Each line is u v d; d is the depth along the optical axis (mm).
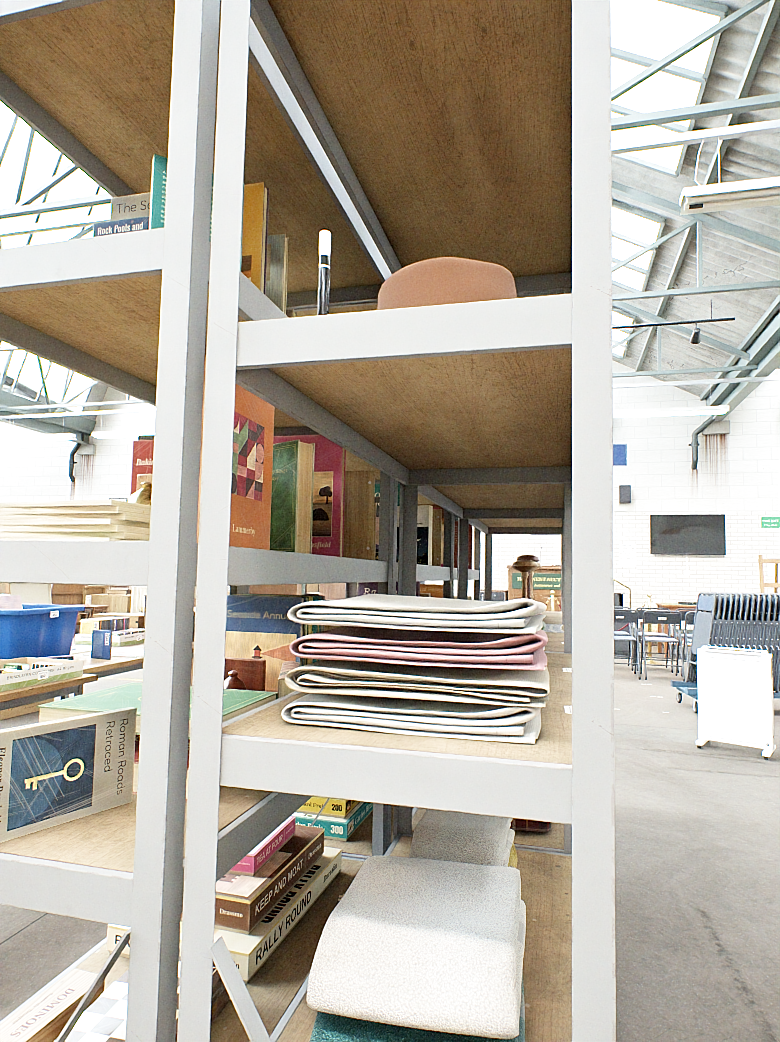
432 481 1521
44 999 932
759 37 4442
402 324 635
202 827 643
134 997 648
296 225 1328
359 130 1018
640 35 4918
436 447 1263
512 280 778
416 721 673
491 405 945
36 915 2122
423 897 816
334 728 691
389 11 802
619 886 2399
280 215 1292
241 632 1417
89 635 3701
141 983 647
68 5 779
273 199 1237
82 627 3739
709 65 4830
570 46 850
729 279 7483
